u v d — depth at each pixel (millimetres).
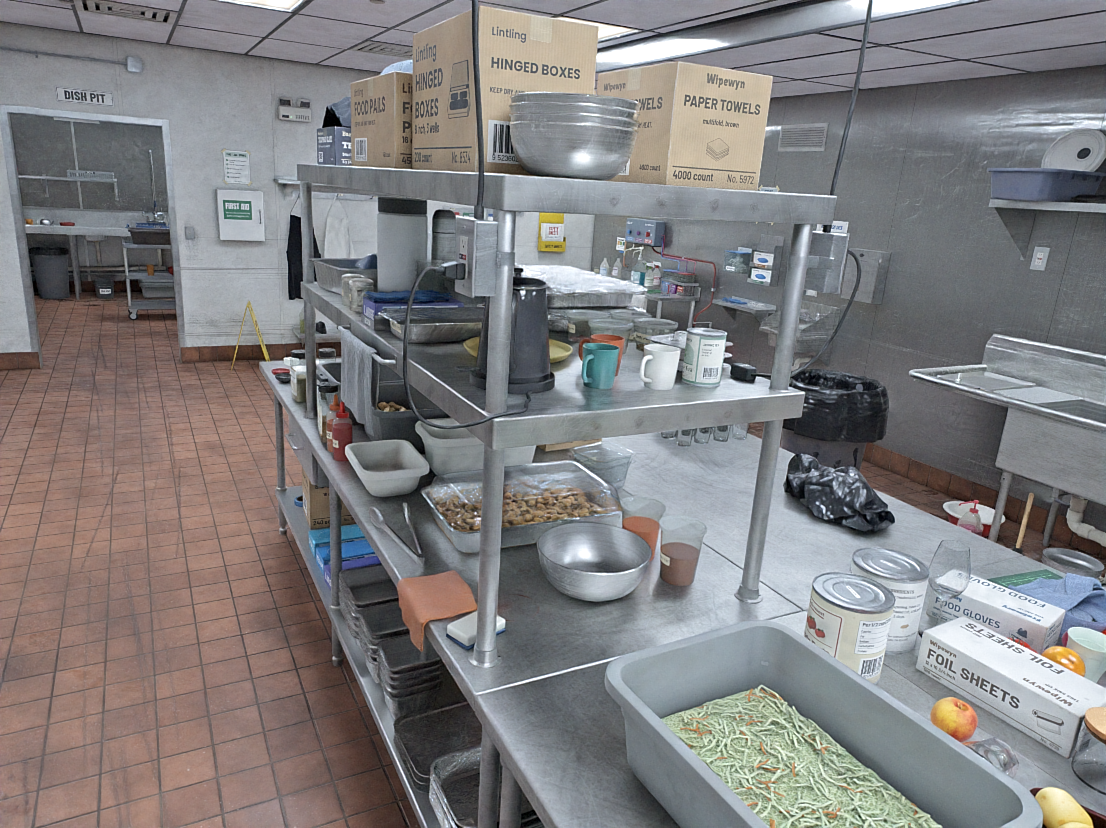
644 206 1423
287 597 3506
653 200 1428
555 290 2187
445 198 1526
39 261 10009
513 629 1704
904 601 1670
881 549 1802
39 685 2843
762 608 1858
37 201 10335
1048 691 1459
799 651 1397
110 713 2720
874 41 3960
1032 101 4613
